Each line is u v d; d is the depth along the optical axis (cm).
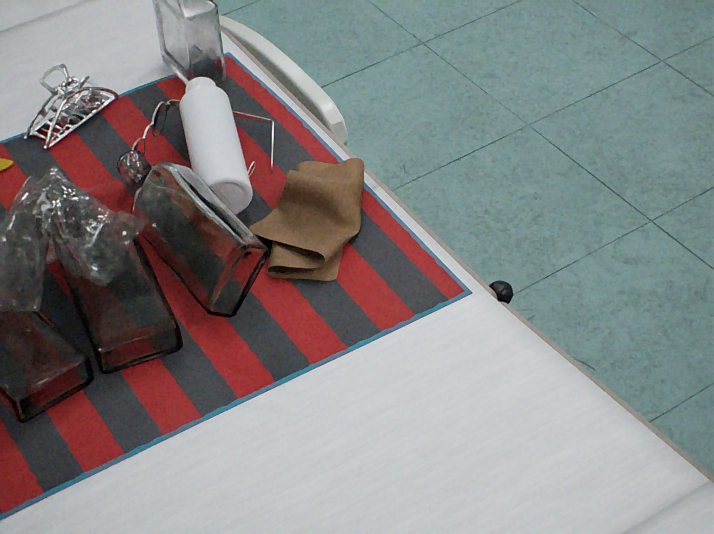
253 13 265.6
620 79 246.6
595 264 214.2
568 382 117.6
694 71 247.4
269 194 138.1
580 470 109.9
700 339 202.4
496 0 265.5
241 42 167.4
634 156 231.8
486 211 223.7
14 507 112.3
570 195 225.6
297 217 134.4
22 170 142.2
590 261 214.7
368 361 121.9
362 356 122.4
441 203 225.4
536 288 211.1
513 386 117.9
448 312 125.7
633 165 230.2
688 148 232.7
